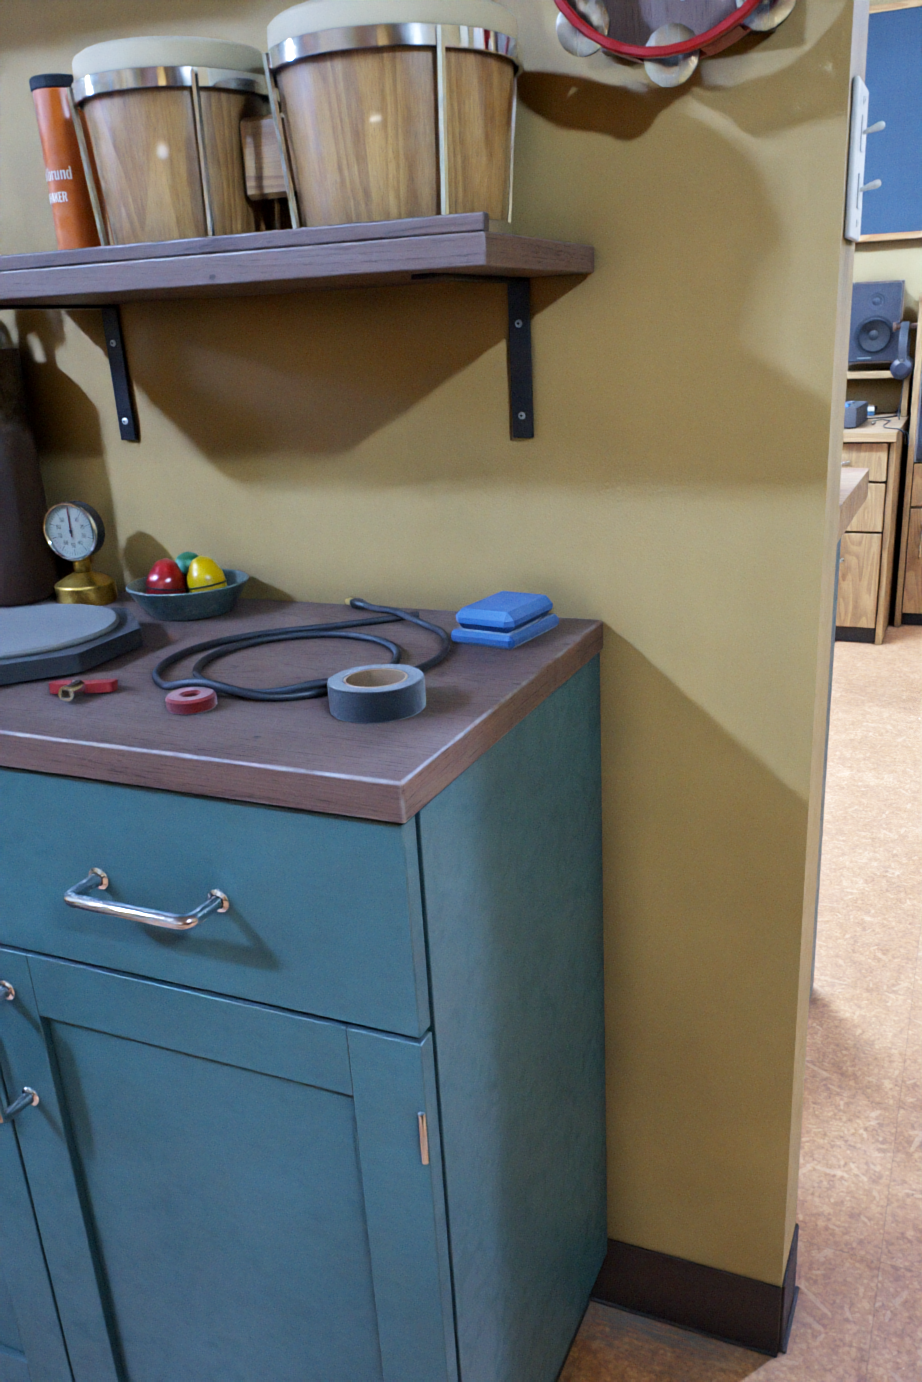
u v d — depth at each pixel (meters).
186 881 0.809
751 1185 1.201
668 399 0.960
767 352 0.916
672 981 1.155
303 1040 0.816
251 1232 0.927
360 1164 0.847
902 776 2.793
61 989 0.907
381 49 0.763
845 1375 1.232
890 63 3.868
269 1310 0.953
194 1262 0.972
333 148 0.799
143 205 0.886
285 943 0.790
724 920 1.107
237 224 0.905
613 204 0.925
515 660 0.933
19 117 1.121
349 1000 0.784
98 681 0.899
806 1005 1.189
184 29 1.022
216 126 0.871
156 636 1.064
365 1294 0.895
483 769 0.823
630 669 1.057
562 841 1.011
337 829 0.736
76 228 1.024
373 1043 0.788
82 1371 1.091
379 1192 0.837
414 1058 0.777
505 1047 0.923
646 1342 1.284
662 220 0.914
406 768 0.715
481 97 0.800
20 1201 1.035
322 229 0.783
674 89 0.879
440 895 0.773
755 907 1.089
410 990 0.758
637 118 0.896
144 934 0.845
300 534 1.153
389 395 1.062
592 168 0.922
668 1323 1.303
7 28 1.093
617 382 0.973
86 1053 0.935
